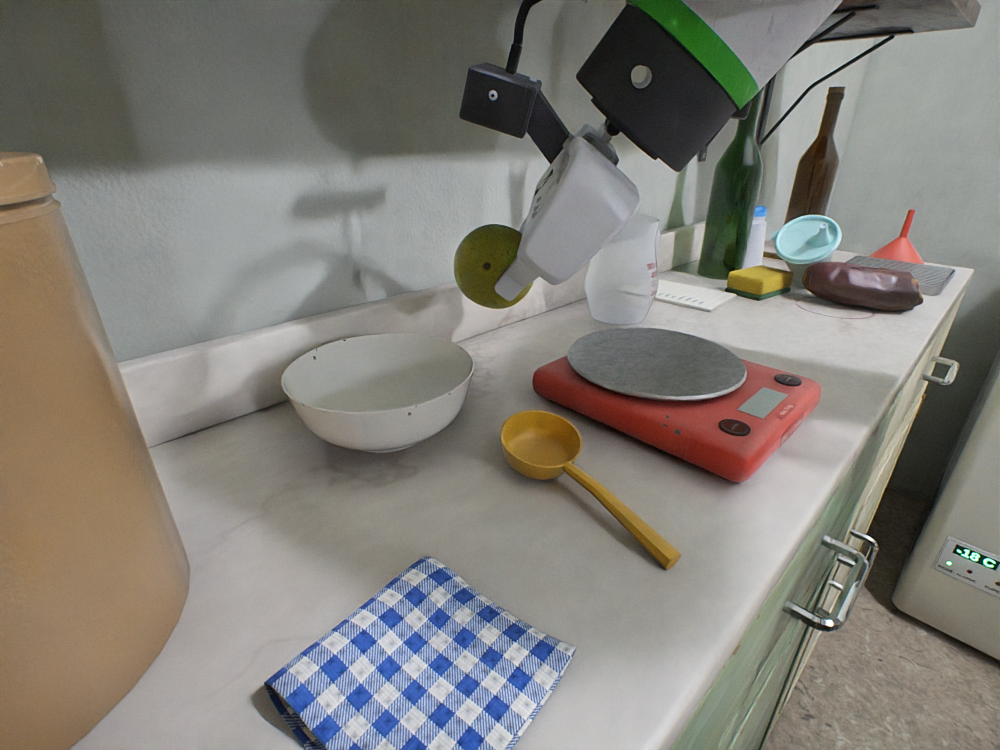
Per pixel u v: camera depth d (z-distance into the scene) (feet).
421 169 1.729
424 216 1.797
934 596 3.923
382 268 1.742
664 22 0.952
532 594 0.913
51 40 1.027
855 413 1.504
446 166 1.796
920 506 5.455
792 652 2.160
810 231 2.517
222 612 0.876
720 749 1.307
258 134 1.346
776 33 0.936
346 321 1.619
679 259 3.111
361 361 1.532
